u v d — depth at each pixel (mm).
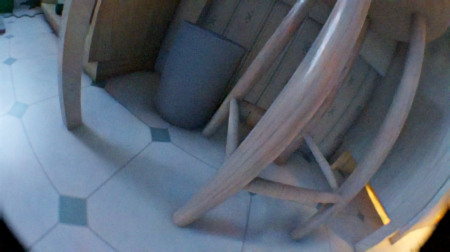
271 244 148
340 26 85
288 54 442
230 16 459
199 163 276
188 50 288
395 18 128
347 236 155
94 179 138
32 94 150
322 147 474
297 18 223
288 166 381
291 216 215
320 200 128
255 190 122
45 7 333
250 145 112
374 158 115
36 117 131
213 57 289
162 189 189
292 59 442
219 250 125
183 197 193
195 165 267
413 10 79
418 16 73
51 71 232
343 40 84
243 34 462
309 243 150
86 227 74
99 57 296
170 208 165
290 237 165
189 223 139
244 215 198
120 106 301
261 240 154
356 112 413
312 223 149
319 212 152
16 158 58
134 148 231
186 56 292
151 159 231
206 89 318
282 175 335
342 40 85
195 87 309
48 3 390
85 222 79
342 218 216
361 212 237
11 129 73
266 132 106
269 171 334
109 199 128
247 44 467
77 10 115
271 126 104
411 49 92
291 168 377
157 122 324
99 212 103
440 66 102
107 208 115
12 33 170
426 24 69
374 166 111
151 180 194
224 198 119
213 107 377
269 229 178
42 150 106
